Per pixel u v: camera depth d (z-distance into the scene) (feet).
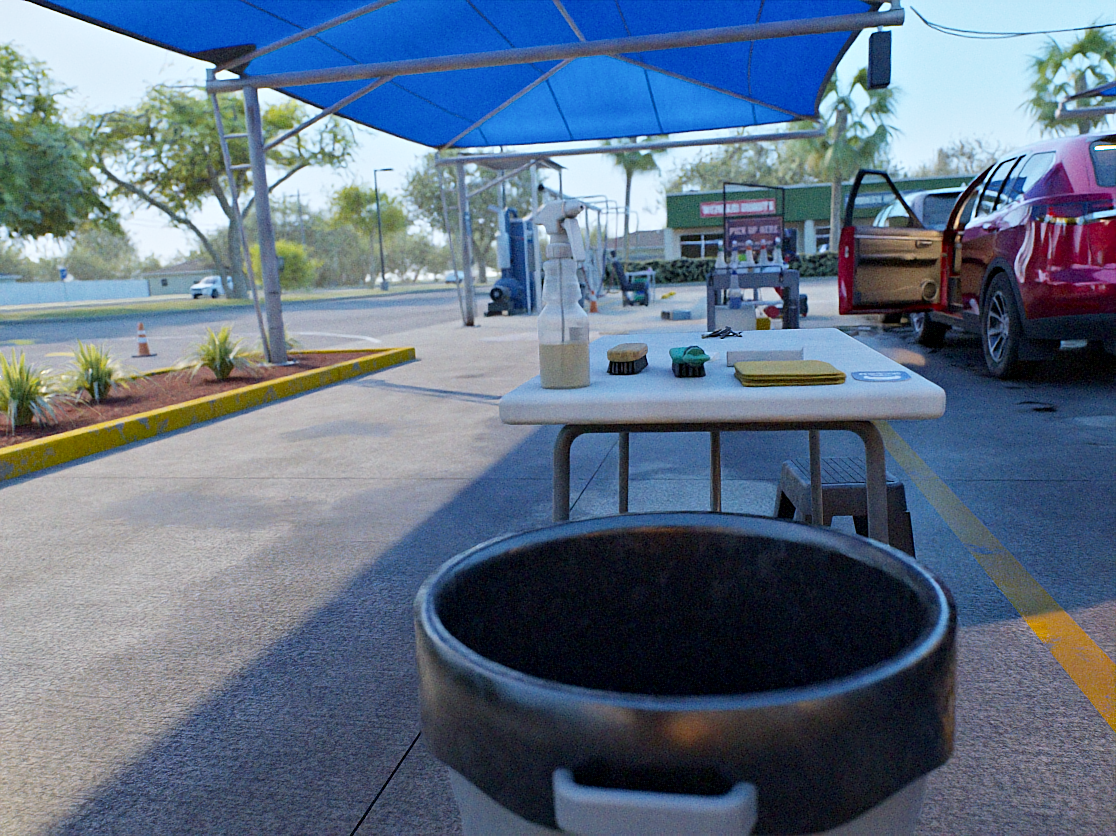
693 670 3.452
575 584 3.378
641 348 4.337
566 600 3.362
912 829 2.435
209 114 120.570
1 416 19.066
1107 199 16.446
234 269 134.433
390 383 24.285
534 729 2.046
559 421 3.704
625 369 4.228
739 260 21.298
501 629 3.149
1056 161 17.810
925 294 25.590
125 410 19.002
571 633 3.378
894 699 2.033
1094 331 16.917
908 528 7.023
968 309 22.439
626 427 3.908
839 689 1.977
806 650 3.202
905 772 2.089
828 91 119.180
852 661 3.015
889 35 22.736
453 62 25.339
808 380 3.593
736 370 3.926
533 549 3.275
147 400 20.566
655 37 24.104
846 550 3.037
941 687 2.184
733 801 1.845
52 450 14.805
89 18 21.466
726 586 3.384
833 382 3.576
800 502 7.194
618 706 1.948
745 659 3.371
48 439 14.968
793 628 3.239
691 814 1.833
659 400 3.603
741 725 1.915
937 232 25.378
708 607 3.416
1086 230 16.656
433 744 2.406
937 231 25.385
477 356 31.136
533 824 2.186
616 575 3.432
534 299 59.940
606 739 1.964
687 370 4.082
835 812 1.996
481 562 3.073
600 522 3.411
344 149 145.276
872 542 2.982
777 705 1.920
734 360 4.341
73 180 99.561
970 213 39.015
